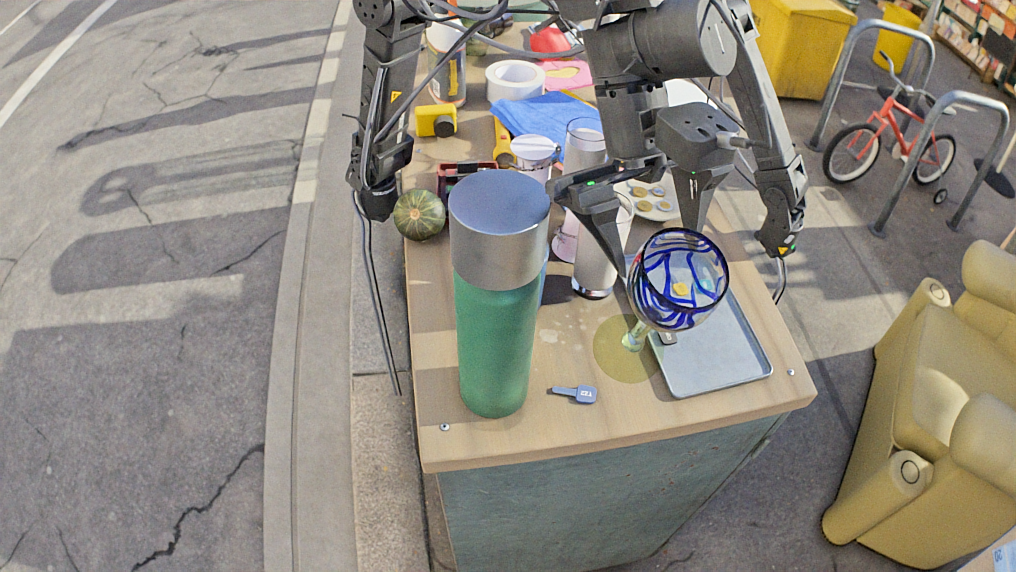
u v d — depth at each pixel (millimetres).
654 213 860
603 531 970
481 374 560
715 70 350
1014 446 799
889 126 2979
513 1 1499
